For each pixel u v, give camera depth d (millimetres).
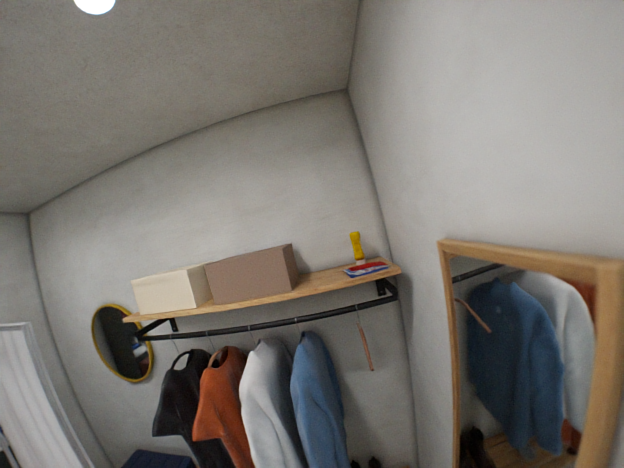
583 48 122
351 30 730
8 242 1126
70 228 1284
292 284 916
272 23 635
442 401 686
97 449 1257
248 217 1195
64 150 870
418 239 735
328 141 1168
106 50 501
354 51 826
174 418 731
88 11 359
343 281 848
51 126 676
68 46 420
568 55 139
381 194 1071
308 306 1177
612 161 130
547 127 196
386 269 856
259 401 722
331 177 1168
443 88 383
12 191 949
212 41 643
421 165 587
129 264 1245
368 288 1158
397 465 1143
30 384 539
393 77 582
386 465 1147
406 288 981
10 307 1044
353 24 699
